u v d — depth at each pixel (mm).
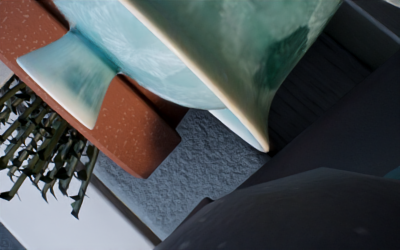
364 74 502
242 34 224
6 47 384
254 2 223
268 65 234
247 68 228
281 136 504
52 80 241
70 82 243
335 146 346
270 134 506
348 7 436
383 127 340
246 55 227
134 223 605
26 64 244
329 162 342
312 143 355
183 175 490
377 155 335
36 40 384
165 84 237
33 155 439
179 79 233
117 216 601
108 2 223
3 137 436
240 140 488
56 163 466
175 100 247
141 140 408
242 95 225
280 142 503
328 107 502
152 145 416
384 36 430
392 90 350
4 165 441
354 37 475
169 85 237
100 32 232
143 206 491
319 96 505
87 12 229
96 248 599
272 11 226
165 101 414
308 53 512
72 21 242
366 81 369
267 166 367
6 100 433
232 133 490
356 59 506
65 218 609
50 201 614
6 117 486
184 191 488
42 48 249
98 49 244
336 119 358
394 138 336
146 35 224
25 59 246
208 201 362
